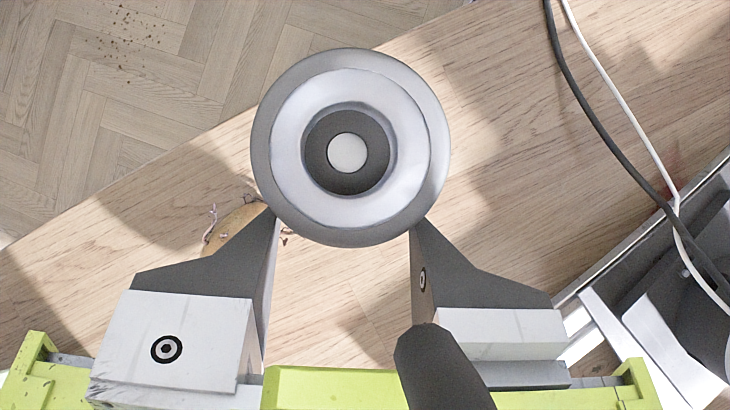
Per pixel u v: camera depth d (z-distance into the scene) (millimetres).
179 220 371
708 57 346
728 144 357
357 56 142
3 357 395
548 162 362
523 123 357
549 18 338
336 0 1205
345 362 389
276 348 388
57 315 386
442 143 146
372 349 387
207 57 1230
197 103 1250
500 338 118
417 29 347
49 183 1287
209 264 135
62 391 106
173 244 374
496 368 122
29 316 387
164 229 373
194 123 1258
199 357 107
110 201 369
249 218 333
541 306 130
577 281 371
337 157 129
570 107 355
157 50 1227
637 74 350
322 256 375
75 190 1289
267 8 1209
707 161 360
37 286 382
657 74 349
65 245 376
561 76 351
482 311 124
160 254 376
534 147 360
